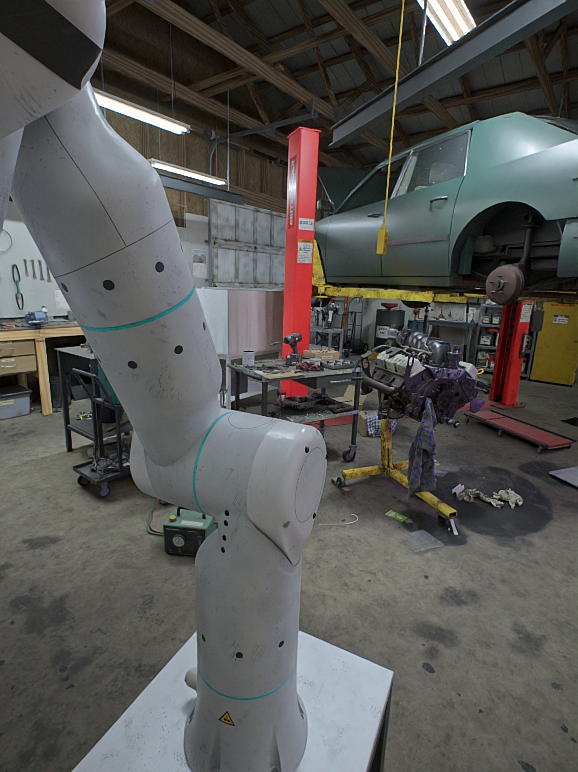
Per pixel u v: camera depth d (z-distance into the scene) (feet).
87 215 0.901
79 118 0.893
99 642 5.708
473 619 6.328
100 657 5.486
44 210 0.894
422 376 8.387
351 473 10.124
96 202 0.896
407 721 4.821
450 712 4.941
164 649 5.633
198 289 14.238
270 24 19.162
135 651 5.589
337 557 7.633
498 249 9.692
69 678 5.191
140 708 1.843
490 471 11.441
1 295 14.737
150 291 1.040
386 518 8.960
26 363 13.944
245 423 1.419
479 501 9.815
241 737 1.535
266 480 1.265
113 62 14.554
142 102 18.064
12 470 10.534
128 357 1.116
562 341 21.560
